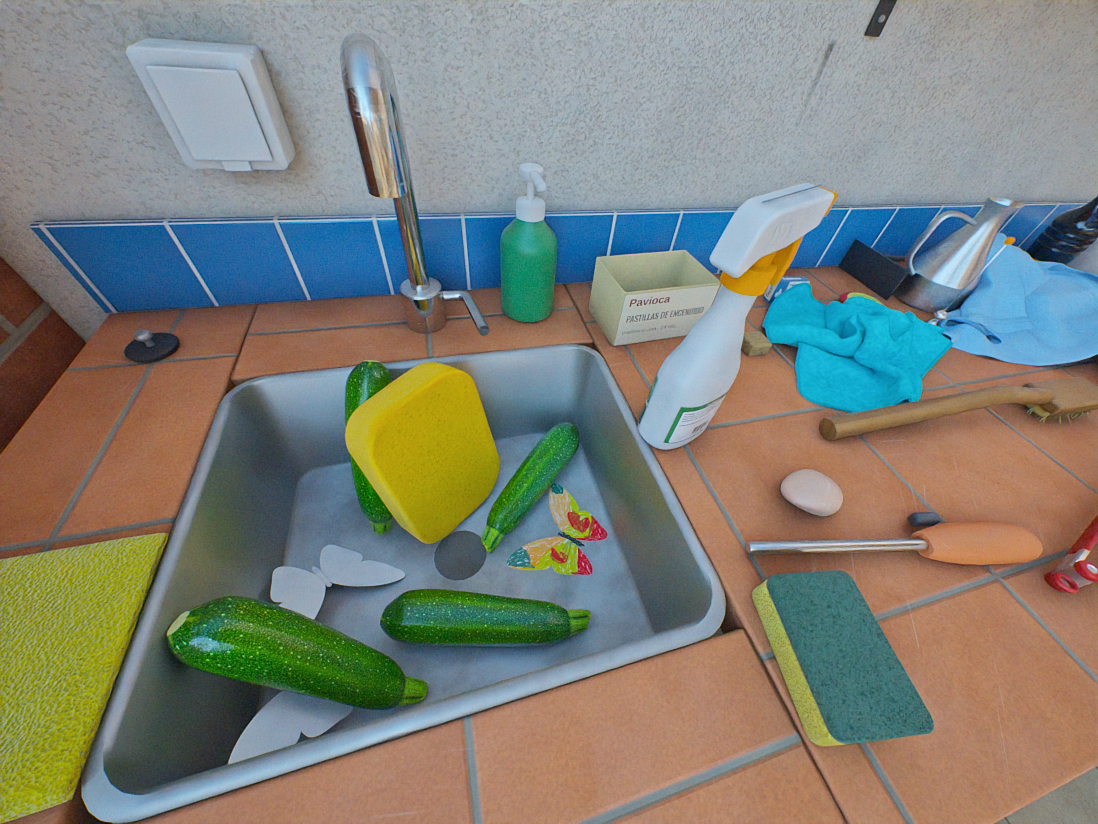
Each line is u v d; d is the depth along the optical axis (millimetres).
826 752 245
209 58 313
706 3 407
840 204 633
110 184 387
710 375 326
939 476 402
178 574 286
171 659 268
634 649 272
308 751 223
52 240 395
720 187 557
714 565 320
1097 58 567
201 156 350
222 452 359
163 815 205
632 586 456
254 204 429
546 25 387
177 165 390
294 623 303
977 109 575
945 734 257
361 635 401
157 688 254
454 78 397
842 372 487
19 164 361
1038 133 634
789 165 561
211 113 332
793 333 505
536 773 227
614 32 404
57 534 291
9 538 286
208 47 321
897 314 500
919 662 284
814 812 226
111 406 371
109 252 414
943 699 270
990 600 319
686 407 343
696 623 288
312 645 304
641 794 225
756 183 567
